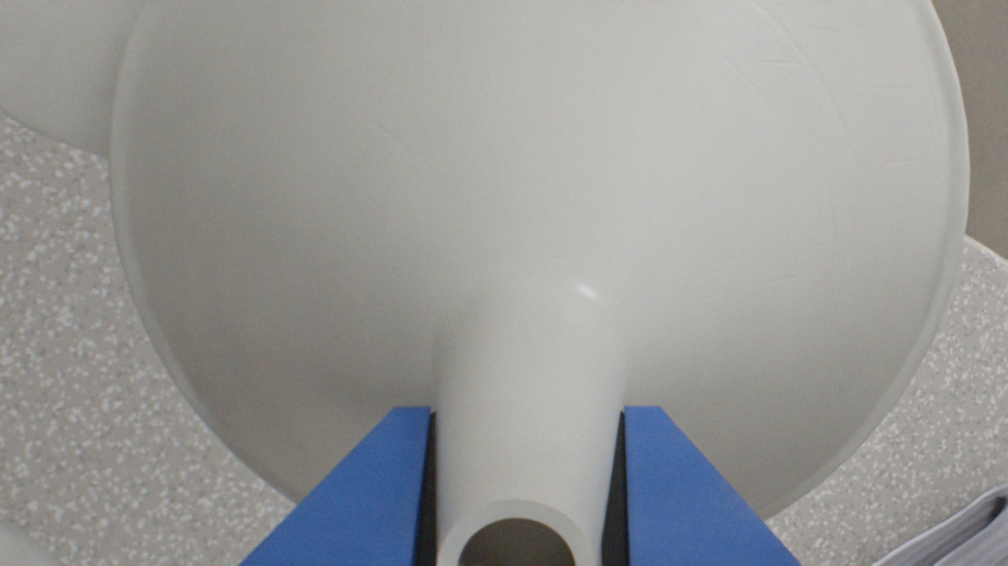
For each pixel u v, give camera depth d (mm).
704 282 275
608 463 242
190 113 295
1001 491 738
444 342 259
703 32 284
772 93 287
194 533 653
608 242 266
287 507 662
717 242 277
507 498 223
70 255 626
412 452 244
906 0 307
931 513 742
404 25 280
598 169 270
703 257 275
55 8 305
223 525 656
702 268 274
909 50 306
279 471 317
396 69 277
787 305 289
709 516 233
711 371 279
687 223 274
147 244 306
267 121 285
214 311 298
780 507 326
